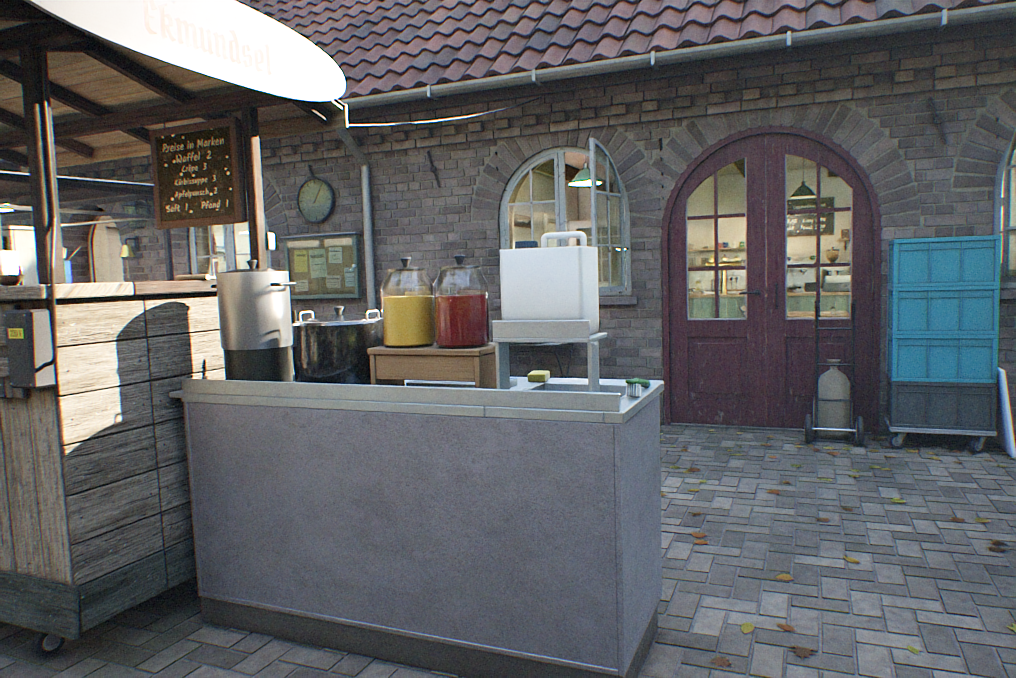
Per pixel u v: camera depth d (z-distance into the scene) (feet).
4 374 7.350
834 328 16.199
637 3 19.258
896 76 15.963
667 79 17.858
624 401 6.891
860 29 14.877
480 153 20.251
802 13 16.226
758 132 17.411
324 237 22.275
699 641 7.831
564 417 6.586
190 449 8.442
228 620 8.486
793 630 8.007
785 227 17.514
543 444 6.695
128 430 8.061
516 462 6.820
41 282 7.232
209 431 8.294
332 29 24.780
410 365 7.411
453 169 20.642
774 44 15.578
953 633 7.807
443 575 7.255
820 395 16.673
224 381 8.127
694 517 11.806
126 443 7.971
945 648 7.486
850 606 8.534
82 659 7.843
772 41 15.546
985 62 15.291
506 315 6.753
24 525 7.695
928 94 15.943
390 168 21.408
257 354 8.271
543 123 19.464
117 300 7.864
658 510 8.027
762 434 17.540
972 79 15.519
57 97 10.233
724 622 8.267
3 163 26.283
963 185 15.860
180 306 8.660
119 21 6.988
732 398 18.413
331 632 7.899
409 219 21.335
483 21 21.009
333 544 7.756
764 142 17.487
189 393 8.363
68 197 21.058
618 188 18.784
